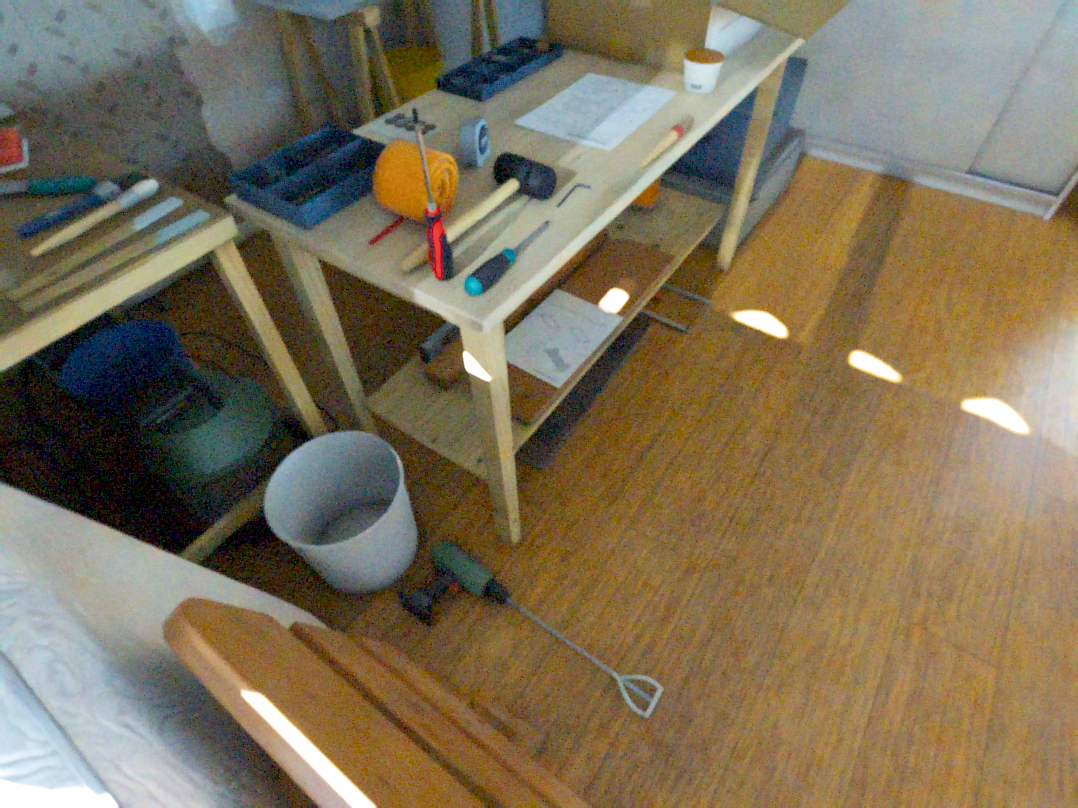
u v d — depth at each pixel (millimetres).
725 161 1871
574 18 1298
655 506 1388
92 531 640
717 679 1133
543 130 1073
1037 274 1927
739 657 1159
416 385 1367
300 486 1238
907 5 1984
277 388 1670
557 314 1484
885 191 2287
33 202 936
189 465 1171
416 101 1178
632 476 1445
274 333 1088
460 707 696
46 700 326
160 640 481
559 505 1396
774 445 1496
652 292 1572
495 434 998
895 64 2110
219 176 1988
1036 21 1826
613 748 1060
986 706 1088
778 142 2090
